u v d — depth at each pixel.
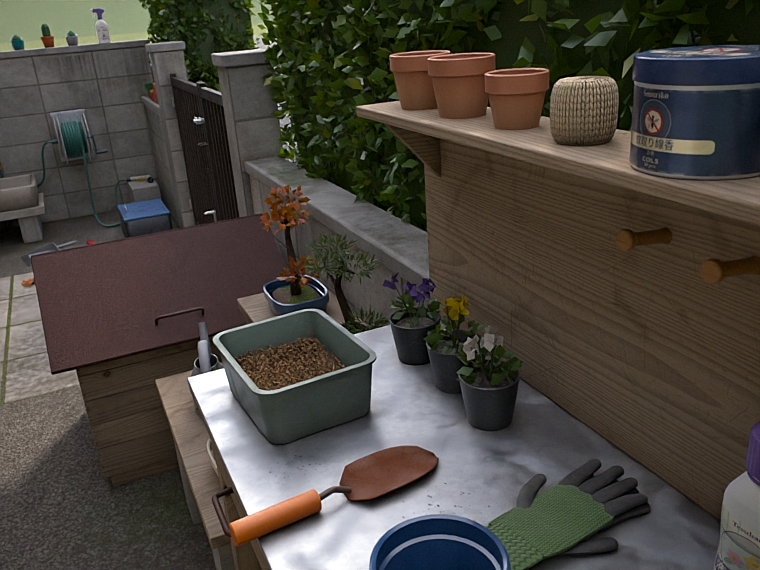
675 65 0.612
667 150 0.642
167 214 4.704
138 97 5.382
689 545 0.815
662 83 0.626
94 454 2.447
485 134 0.915
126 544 2.015
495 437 1.040
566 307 1.032
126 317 2.141
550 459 0.982
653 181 0.653
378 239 1.736
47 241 4.908
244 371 1.173
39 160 5.230
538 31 1.292
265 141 2.774
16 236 5.082
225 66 2.612
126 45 5.227
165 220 4.698
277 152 2.808
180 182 4.540
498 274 1.184
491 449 1.013
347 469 0.963
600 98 0.782
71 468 2.379
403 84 1.144
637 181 0.671
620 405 0.967
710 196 0.598
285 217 1.791
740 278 0.744
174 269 2.278
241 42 4.612
